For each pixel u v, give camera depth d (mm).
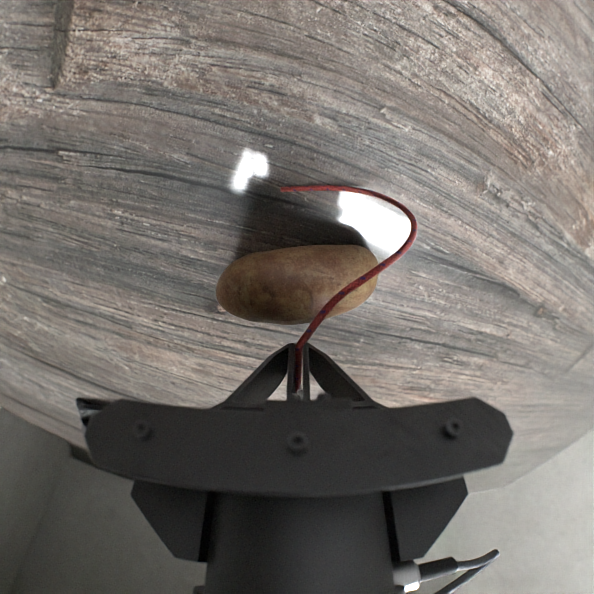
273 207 181
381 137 155
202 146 156
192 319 232
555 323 252
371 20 113
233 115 146
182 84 132
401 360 267
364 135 155
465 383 299
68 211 171
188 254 198
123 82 126
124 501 2562
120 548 2086
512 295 226
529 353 278
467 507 1011
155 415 62
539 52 110
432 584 904
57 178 155
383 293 221
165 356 258
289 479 51
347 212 183
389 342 252
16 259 190
